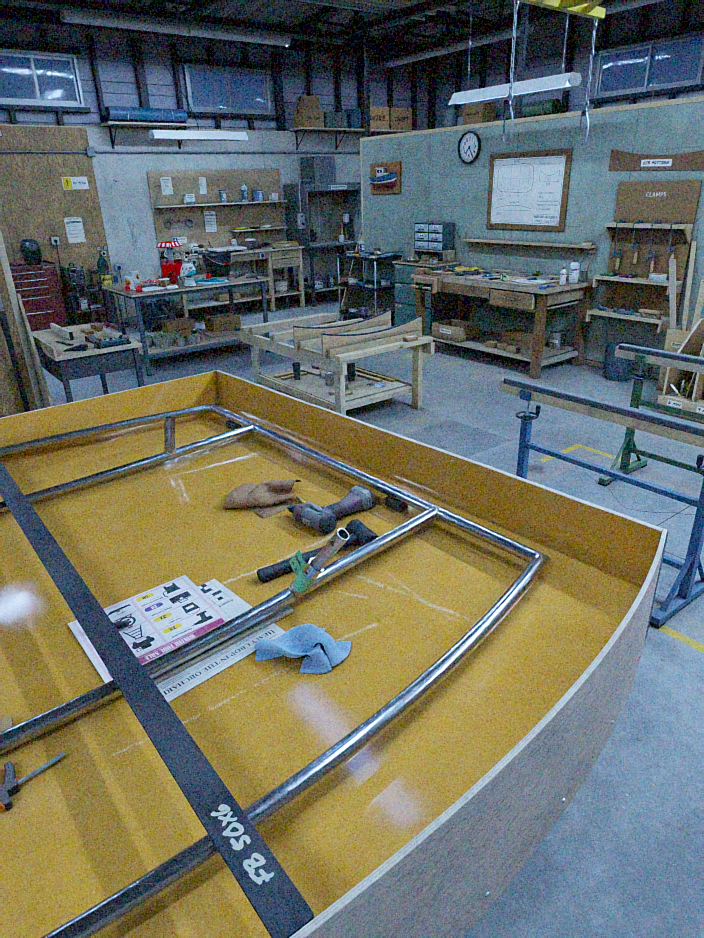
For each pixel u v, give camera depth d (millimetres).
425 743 1020
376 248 7815
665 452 4149
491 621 1179
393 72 9999
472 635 1139
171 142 8237
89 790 963
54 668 1215
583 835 1749
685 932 1517
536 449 3056
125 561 1558
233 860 765
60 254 7865
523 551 1401
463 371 6077
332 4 6513
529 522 1548
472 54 9748
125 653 1115
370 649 1228
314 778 882
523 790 854
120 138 7861
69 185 7684
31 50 7079
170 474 2012
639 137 5189
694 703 2173
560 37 8587
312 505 1653
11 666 1223
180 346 6473
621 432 4498
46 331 4211
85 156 7693
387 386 5085
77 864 856
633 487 3697
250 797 944
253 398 2389
